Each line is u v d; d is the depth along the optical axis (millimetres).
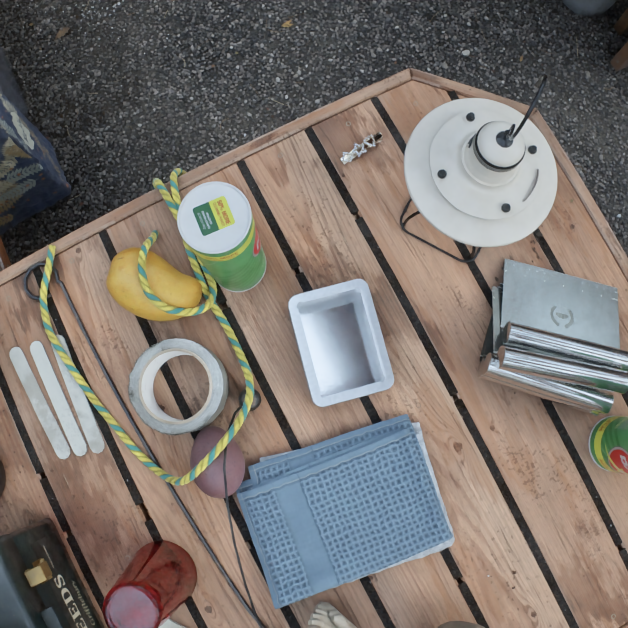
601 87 1589
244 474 630
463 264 669
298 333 606
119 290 606
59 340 650
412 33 1611
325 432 637
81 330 655
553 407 643
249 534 620
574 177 688
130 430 637
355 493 604
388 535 597
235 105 1572
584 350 593
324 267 668
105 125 1562
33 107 1571
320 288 615
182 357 651
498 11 1625
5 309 658
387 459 610
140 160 1545
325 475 607
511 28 1620
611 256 672
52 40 1610
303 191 683
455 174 527
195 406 642
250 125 1559
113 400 642
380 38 1606
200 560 614
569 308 645
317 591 580
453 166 529
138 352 651
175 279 616
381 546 595
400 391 645
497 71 1595
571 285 659
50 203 1502
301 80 1586
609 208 1528
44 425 635
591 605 605
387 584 611
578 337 629
